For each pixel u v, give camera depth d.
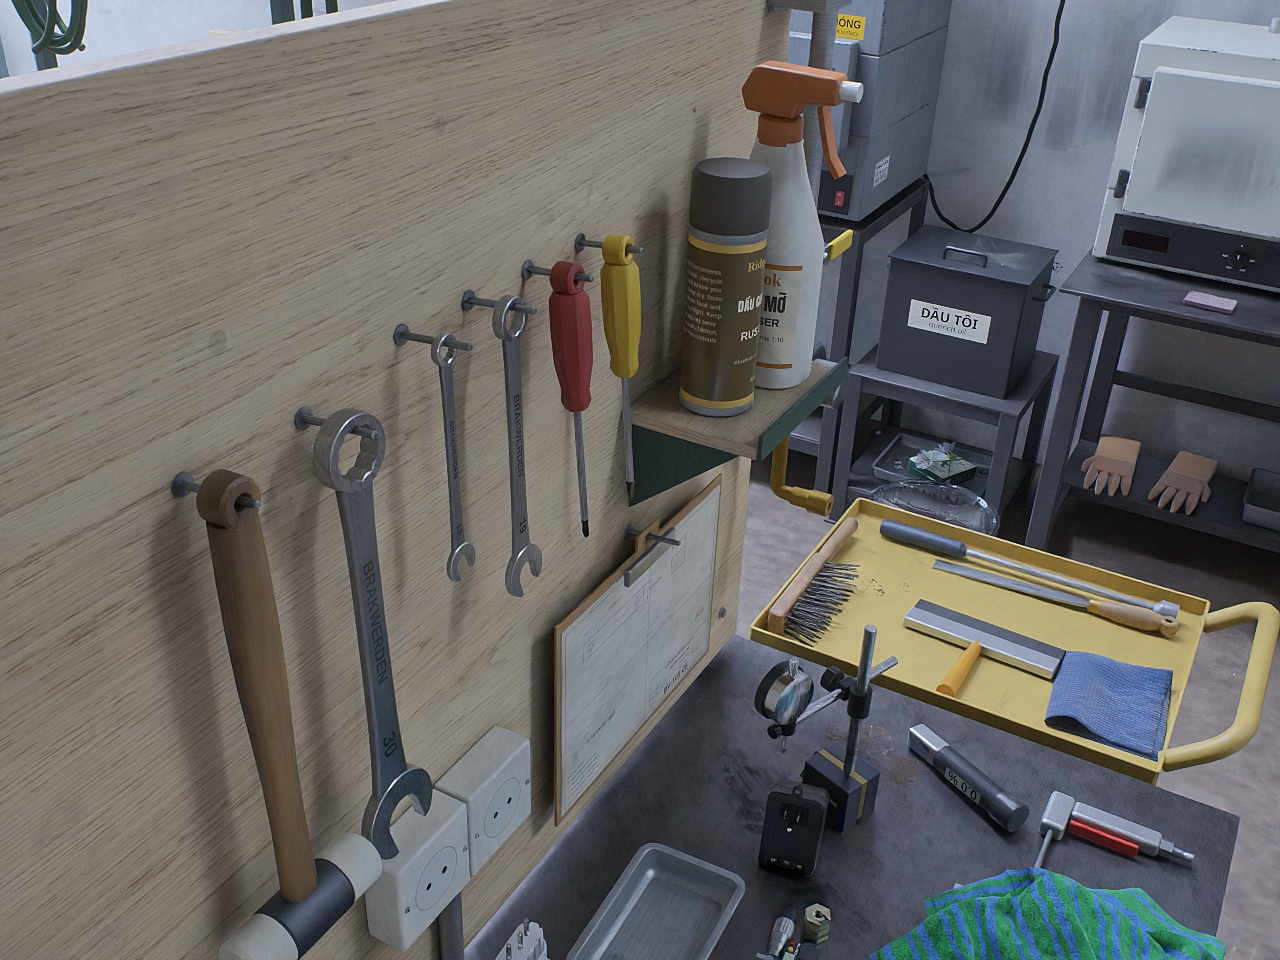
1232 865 2.381
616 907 1.152
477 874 1.082
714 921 1.159
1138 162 2.743
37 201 0.533
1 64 5.397
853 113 2.958
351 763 0.863
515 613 1.012
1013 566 1.766
